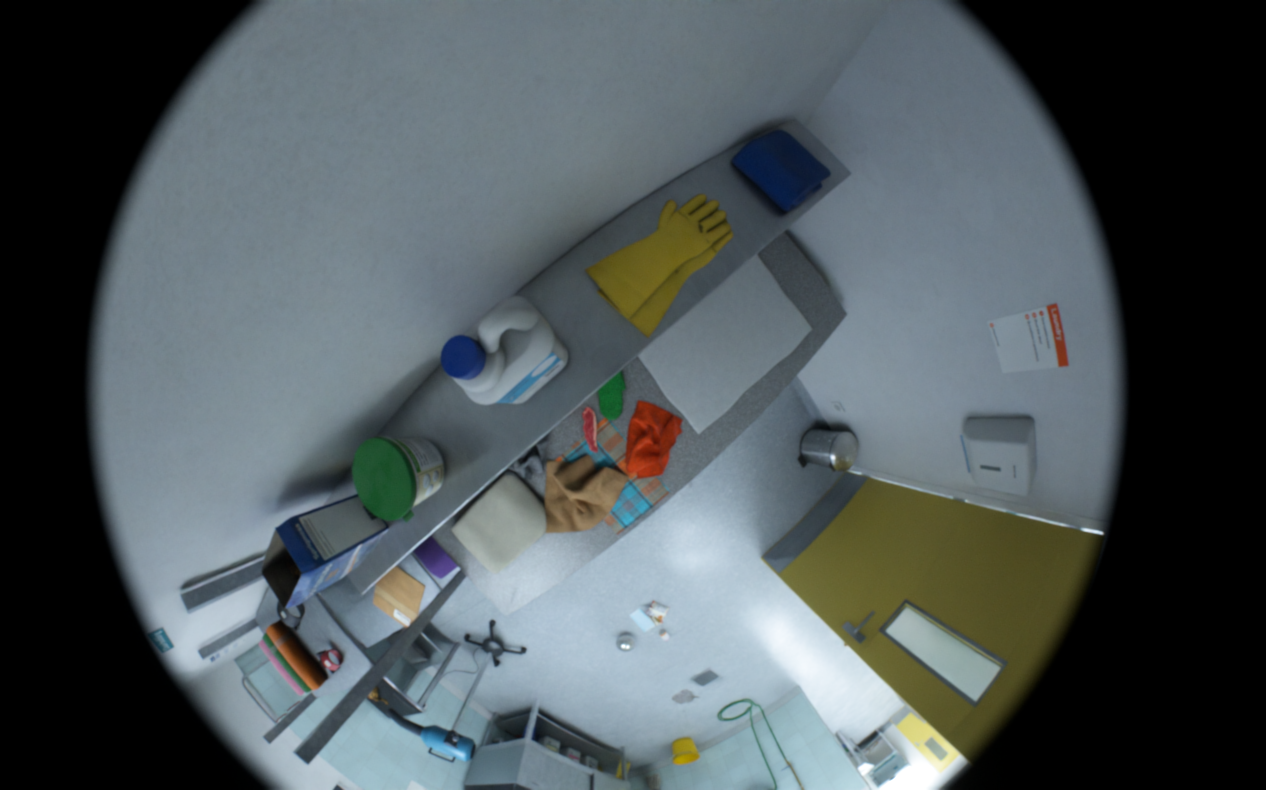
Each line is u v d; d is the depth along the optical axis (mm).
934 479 958
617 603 1803
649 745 1704
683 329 964
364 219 178
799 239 1036
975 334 493
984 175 208
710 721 1721
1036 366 264
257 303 133
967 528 647
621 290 480
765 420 1859
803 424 1857
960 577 524
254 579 270
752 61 258
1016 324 311
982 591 369
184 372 80
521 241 384
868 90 344
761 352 961
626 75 215
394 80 98
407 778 575
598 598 1805
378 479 363
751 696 1736
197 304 74
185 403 89
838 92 426
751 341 962
